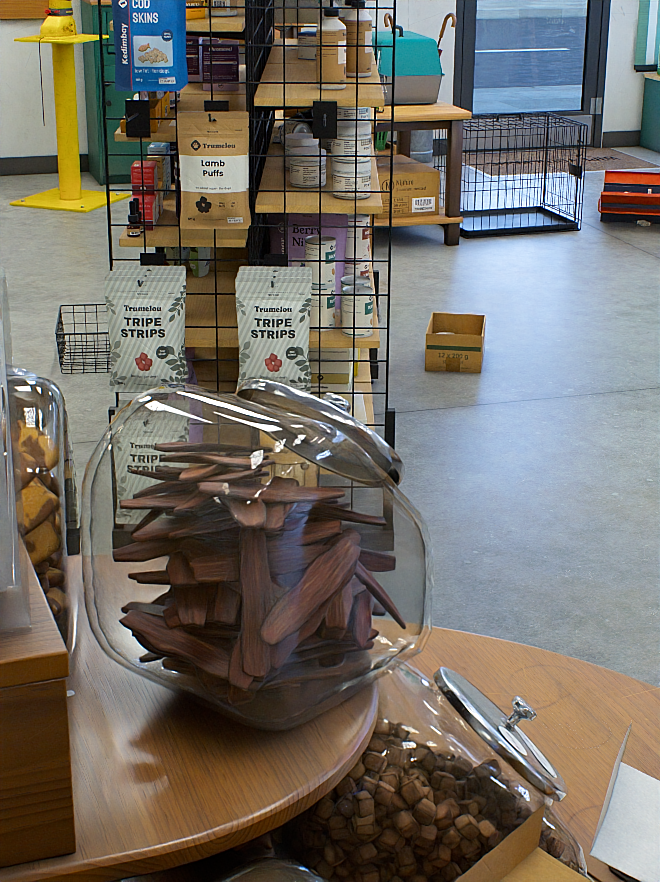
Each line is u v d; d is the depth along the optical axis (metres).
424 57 6.804
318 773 1.007
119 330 3.317
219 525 1.036
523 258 6.663
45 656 0.868
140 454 3.413
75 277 6.298
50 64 8.304
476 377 5.067
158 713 1.078
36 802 0.901
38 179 8.329
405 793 1.116
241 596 1.025
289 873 1.303
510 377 5.069
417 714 1.552
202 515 1.093
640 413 4.735
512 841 0.965
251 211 3.547
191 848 0.938
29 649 0.873
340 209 3.446
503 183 8.304
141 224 3.445
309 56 4.060
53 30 7.366
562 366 5.188
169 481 1.075
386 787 1.109
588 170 8.663
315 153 3.601
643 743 1.503
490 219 7.371
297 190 3.418
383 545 3.694
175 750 1.032
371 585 1.139
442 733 1.518
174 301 3.304
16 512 1.051
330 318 3.625
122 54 3.052
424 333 5.554
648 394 4.911
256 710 1.082
